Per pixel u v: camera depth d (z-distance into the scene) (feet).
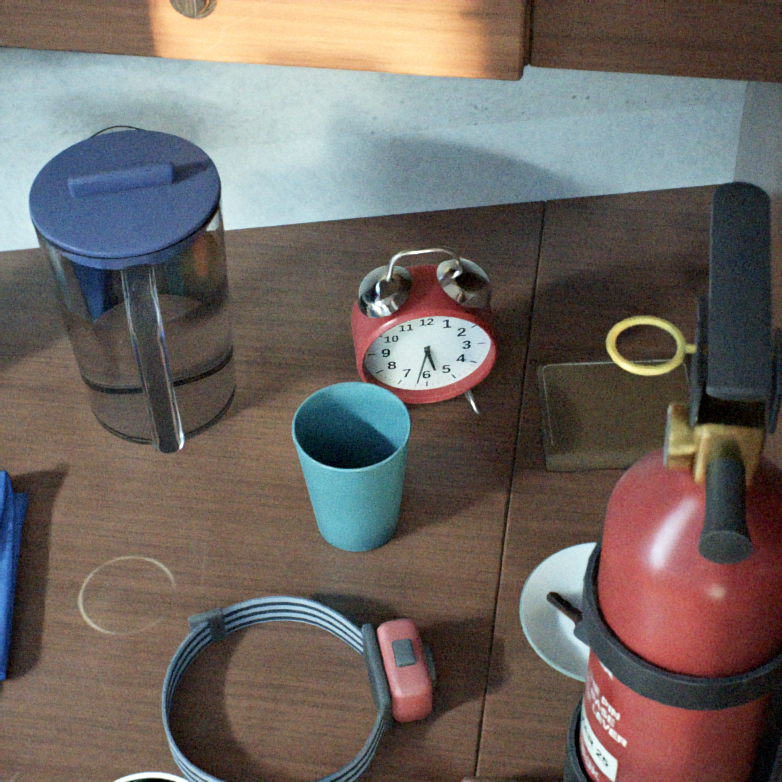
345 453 3.547
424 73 2.711
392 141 4.156
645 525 2.100
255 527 3.567
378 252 4.172
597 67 2.716
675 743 2.321
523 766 3.148
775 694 2.513
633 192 4.309
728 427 1.961
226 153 4.128
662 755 2.353
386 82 4.054
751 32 2.623
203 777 3.063
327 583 3.459
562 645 3.303
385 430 3.472
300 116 4.087
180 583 3.468
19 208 4.152
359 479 3.282
